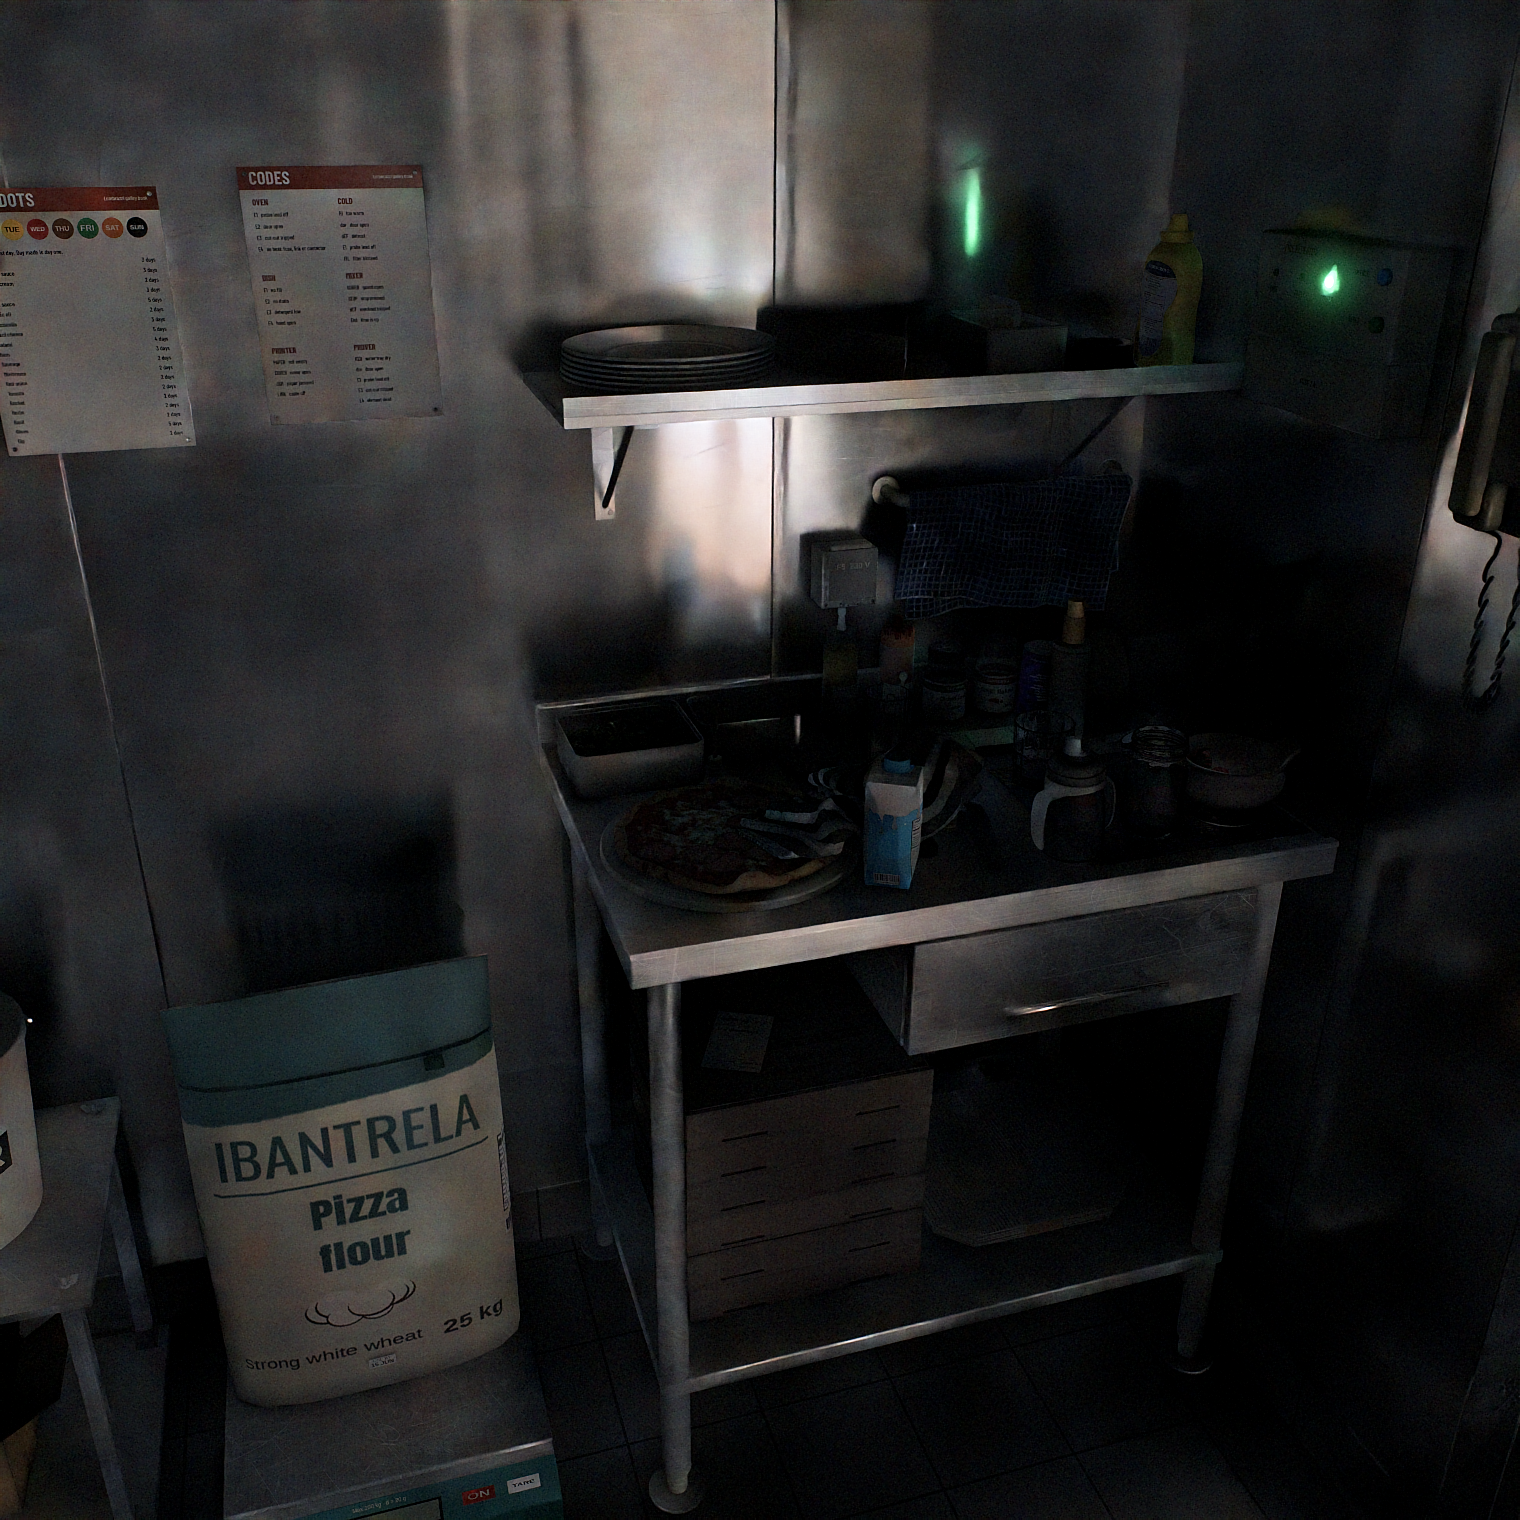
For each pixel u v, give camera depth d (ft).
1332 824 6.098
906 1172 6.539
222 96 5.406
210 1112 5.855
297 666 6.345
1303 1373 6.759
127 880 6.502
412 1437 6.394
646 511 6.535
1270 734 6.432
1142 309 6.237
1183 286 5.998
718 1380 6.272
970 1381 7.114
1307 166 5.759
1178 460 6.859
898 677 6.782
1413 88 5.179
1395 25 5.225
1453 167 5.047
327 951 6.936
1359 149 5.473
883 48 6.041
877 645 7.161
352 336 5.866
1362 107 5.431
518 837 6.996
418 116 5.627
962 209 6.413
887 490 6.755
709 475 6.555
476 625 6.511
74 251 5.457
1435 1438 5.940
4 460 5.676
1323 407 5.546
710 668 6.941
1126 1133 7.708
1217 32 6.198
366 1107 6.027
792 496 6.715
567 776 6.494
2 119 5.232
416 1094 6.091
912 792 5.376
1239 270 6.249
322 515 6.120
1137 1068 7.930
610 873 5.658
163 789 6.386
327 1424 6.455
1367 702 5.800
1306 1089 6.492
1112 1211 7.140
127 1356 7.160
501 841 6.977
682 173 6.001
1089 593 7.078
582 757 6.172
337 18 5.416
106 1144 6.452
